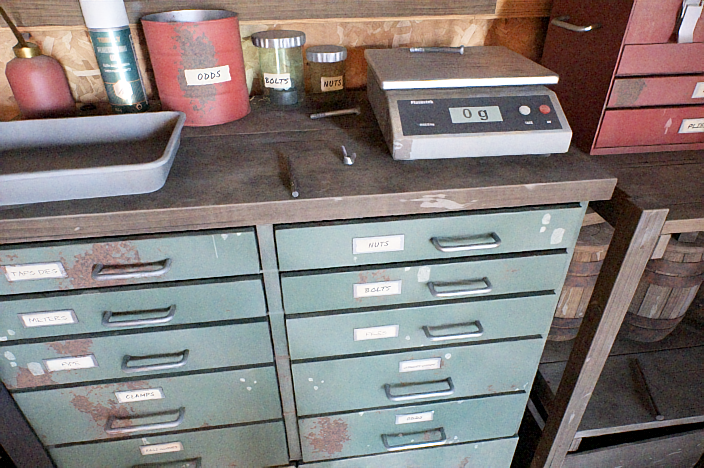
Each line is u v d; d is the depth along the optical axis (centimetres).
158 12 82.5
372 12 87.0
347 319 67.9
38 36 87.1
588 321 71.7
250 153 67.0
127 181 54.5
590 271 92.0
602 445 126.1
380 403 79.7
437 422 84.9
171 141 59.0
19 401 68.3
